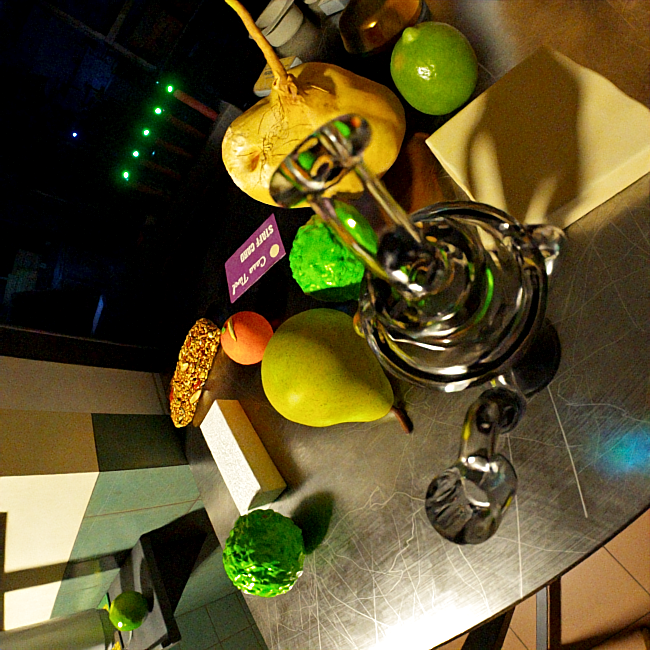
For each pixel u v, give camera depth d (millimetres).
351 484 199
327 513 206
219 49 2083
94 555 358
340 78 169
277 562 174
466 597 137
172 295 520
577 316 135
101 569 396
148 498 339
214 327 327
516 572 126
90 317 1418
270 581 170
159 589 341
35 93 5376
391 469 184
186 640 886
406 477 177
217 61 2020
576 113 124
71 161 3386
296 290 269
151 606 336
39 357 369
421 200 206
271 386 168
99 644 309
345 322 174
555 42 157
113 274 850
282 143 178
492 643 252
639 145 105
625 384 116
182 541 461
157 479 324
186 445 342
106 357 432
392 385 196
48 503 252
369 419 178
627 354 118
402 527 170
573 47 149
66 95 7602
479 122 159
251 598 234
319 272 176
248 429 265
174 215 485
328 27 391
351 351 166
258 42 132
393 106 180
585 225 138
